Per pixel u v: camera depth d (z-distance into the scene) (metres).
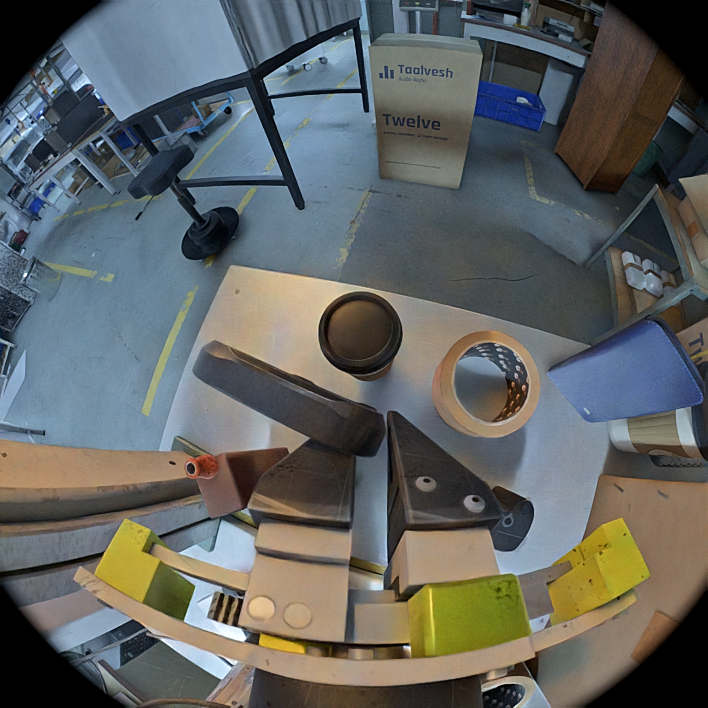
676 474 0.185
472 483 0.068
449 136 1.029
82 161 1.470
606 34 0.402
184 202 1.121
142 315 1.338
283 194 1.470
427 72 0.749
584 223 1.173
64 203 2.567
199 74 0.617
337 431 0.079
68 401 1.245
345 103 1.829
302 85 2.142
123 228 1.711
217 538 0.250
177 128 1.949
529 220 1.212
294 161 1.580
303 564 0.050
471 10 0.855
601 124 0.859
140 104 0.731
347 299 0.203
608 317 0.993
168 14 0.331
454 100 0.841
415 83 0.814
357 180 1.430
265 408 0.082
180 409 0.307
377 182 1.405
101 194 2.147
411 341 0.298
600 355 0.176
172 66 0.565
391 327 0.194
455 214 1.268
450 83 0.769
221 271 1.337
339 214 1.352
